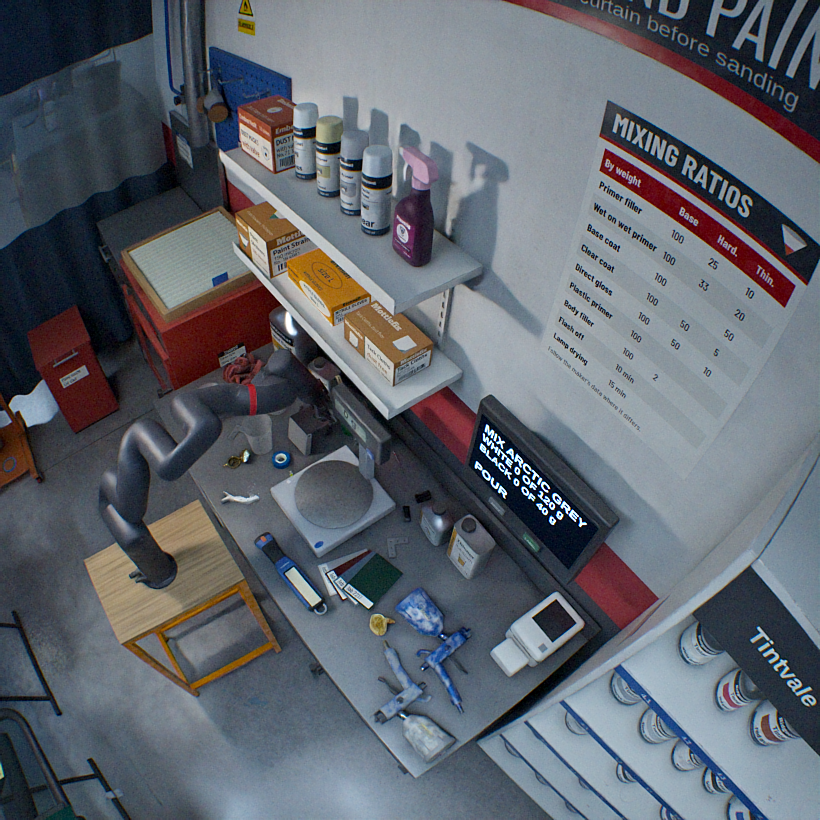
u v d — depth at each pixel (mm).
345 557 1662
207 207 2476
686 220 759
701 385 883
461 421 1608
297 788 1956
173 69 2159
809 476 627
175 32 1948
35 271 2519
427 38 974
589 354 1080
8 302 2501
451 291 1349
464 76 964
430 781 2012
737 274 727
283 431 1924
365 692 1423
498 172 1037
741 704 769
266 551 1625
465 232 1208
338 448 1895
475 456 1338
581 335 1074
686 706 839
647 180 781
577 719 1162
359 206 1256
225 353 2110
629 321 957
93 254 2684
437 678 1457
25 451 2713
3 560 2417
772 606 554
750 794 701
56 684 2072
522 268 1121
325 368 1934
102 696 2090
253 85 1595
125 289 2162
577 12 681
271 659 2312
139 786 1839
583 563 1181
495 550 1701
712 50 542
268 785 1950
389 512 1743
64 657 2169
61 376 2625
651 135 728
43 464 2805
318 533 1653
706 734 797
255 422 1940
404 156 1033
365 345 1419
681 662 896
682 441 974
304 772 2007
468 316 1349
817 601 514
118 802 1743
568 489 1106
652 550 1176
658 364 946
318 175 1284
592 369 1092
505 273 1170
